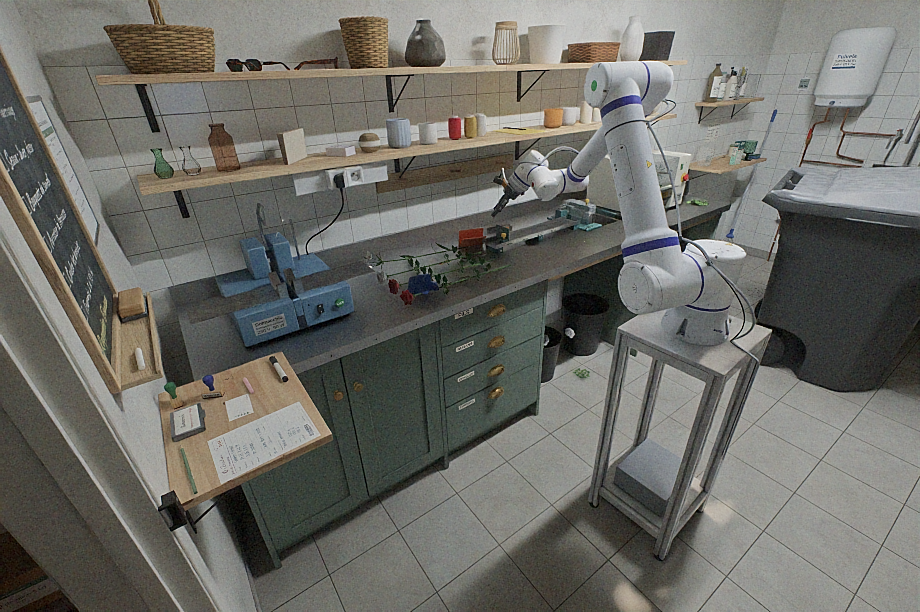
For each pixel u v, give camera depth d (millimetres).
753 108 3790
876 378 2389
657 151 2636
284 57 1591
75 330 624
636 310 1244
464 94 2080
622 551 1678
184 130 1498
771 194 2211
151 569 741
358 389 1514
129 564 714
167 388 1047
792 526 1747
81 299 690
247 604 1314
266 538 1567
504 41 2101
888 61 3078
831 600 1503
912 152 3077
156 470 812
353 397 1555
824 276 2243
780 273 2399
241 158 1631
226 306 1392
